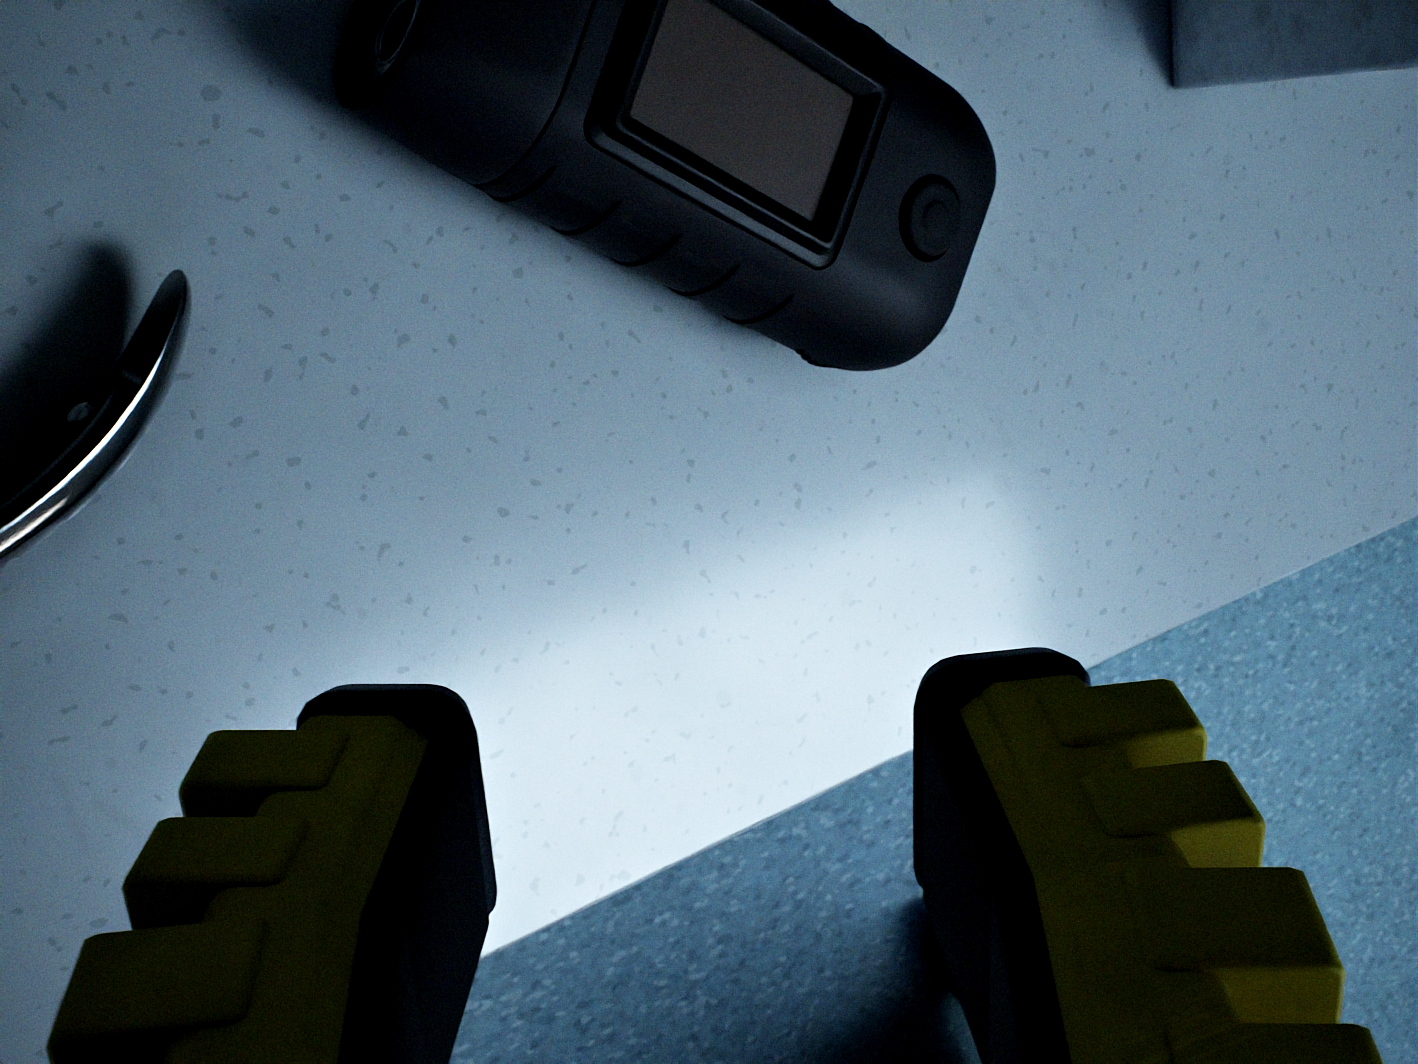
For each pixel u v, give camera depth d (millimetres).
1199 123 416
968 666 145
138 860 129
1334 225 449
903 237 329
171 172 285
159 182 284
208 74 286
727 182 302
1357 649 1997
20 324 275
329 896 126
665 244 307
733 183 303
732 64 302
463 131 283
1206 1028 110
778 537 364
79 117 276
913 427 380
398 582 316
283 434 301
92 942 122
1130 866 124
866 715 384
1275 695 1928
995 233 386
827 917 1608
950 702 144
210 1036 115
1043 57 386
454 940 140
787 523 364
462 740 145
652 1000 1508
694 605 354
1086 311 405
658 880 1494
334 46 297
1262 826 128
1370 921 2077
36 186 274
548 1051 1455
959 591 395
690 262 311
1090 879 123
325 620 310
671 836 359
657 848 357
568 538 335
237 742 141
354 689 146
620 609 344
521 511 328
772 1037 1589
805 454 365
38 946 290
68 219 277
